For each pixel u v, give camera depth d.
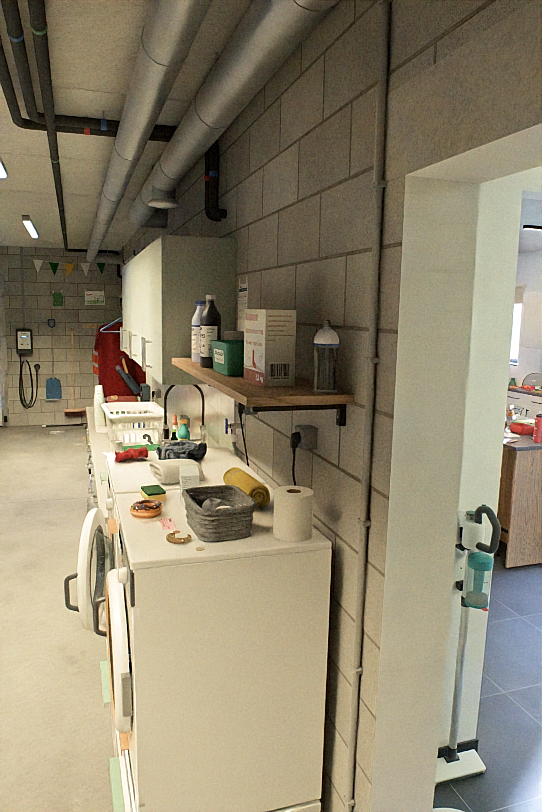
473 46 1.096
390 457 1.455
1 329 9.030
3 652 3.218
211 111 1.952
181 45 1.455
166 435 3.167
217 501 1.794
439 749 2.471
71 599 3.840
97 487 3.204
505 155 1.153
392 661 1.547
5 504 5.645
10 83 2.159
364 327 1.566
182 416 4.038
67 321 9.347
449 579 1.562
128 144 2.374
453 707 2.387
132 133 2.220
